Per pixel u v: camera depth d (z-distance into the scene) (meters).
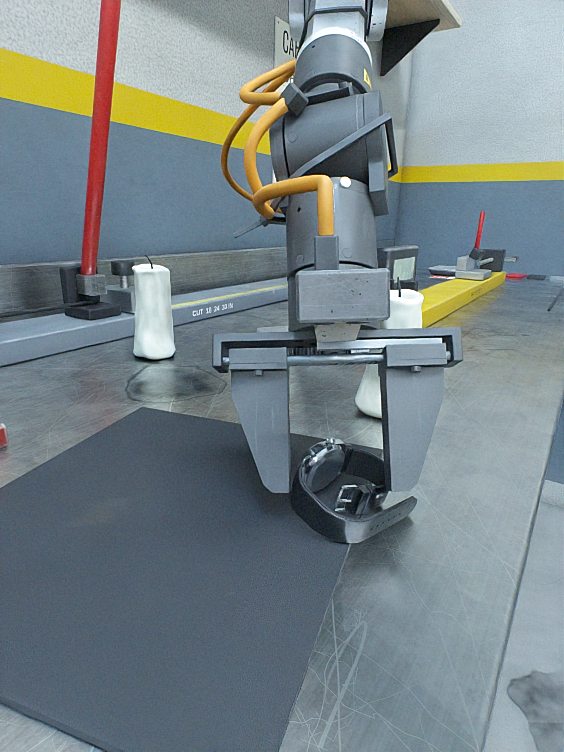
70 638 0.201
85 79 0.744
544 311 1.008
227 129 1.030
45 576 0.235
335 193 0.284
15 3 0.644
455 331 0.283
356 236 0.282
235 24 0.992
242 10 1.002
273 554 0.254
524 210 1.723
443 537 0.279
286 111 0.295
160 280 0.579
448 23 1.491
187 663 0.192
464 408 0.473
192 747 0.162
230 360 0.281
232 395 0.285
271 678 0.186
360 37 0.343
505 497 0.321
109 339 0.680
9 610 0.215
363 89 0.321
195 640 0.202
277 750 0.163
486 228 1.804
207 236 1.040
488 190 1.769
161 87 0.866
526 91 1.633
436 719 0.177
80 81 0.738
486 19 1.643
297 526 0.278
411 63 1.795
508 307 1.045
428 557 0.262
